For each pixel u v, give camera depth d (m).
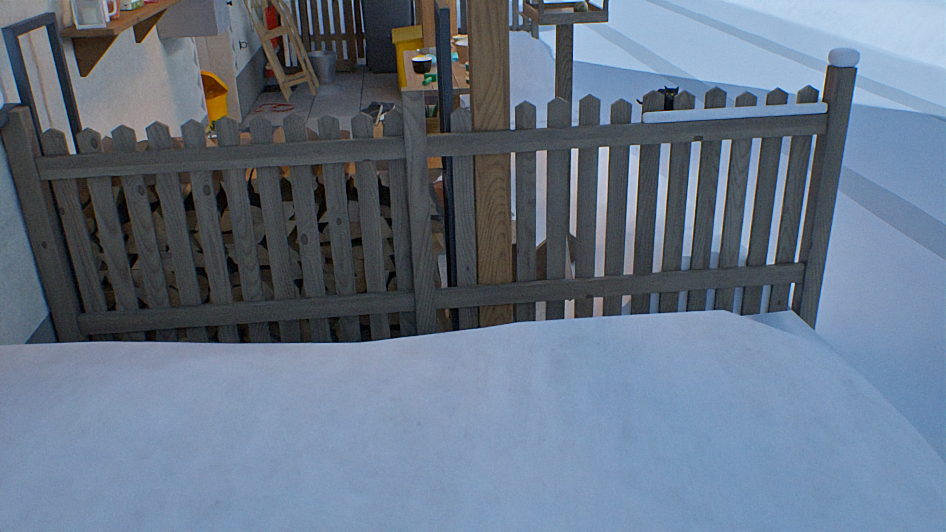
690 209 3.327
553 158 2.703
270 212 2.682
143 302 2.852
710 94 2.667
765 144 2.758
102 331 2.765
